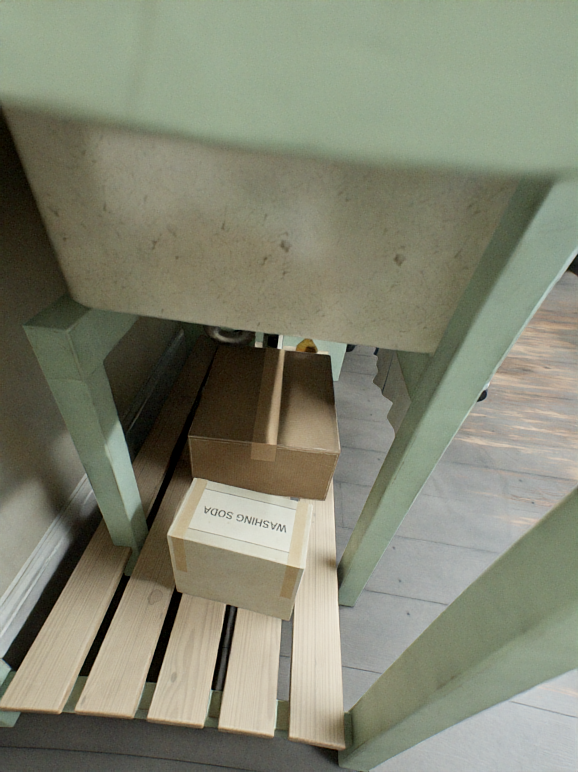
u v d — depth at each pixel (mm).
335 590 653
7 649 605
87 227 351
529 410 1322
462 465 1085
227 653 678
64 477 694
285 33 71
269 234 337
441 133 78
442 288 355
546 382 1471
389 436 1148
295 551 503
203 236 344
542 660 242
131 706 520
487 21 69
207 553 516
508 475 1075
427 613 764
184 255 357
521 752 633
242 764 583
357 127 78
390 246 334
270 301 379
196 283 375
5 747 582
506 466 1101
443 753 618
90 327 416
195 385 1050
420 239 328
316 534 729
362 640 715
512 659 247
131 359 906
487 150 79
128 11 72
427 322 379
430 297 361
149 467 815
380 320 382
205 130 81
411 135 79
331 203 316
